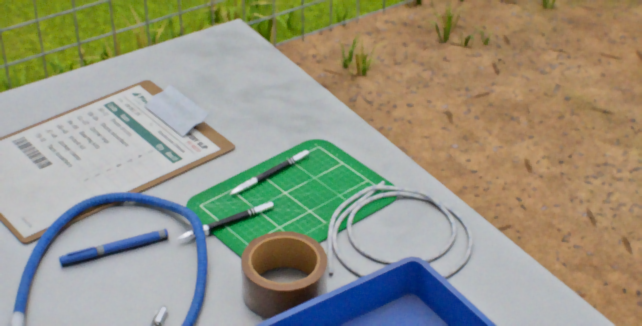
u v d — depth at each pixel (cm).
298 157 152.2
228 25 183.5
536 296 131.7
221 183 149.0
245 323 128.3
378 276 127.5
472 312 122.8
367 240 140.0
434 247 138.8
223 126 160.2
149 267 136.0
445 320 127.7
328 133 158.7
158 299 131.5
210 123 160.8
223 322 128.4
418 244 139.3
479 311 122.6
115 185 148.5
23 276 132.9
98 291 132.7
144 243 139.1
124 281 134.1
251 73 171.6
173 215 144.0
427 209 144.9
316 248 131.2
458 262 136.6
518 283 133.5
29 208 144.6
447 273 134.2
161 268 135.9
